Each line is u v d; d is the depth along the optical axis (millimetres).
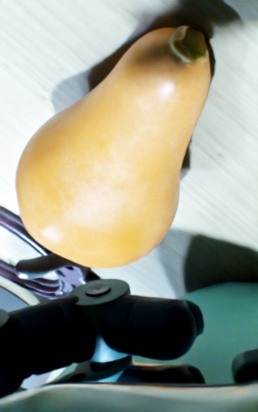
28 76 385
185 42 278
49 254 508
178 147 307
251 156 338
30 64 375
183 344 155
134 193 315
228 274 436
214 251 423
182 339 155
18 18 350
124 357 168
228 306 389
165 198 328
